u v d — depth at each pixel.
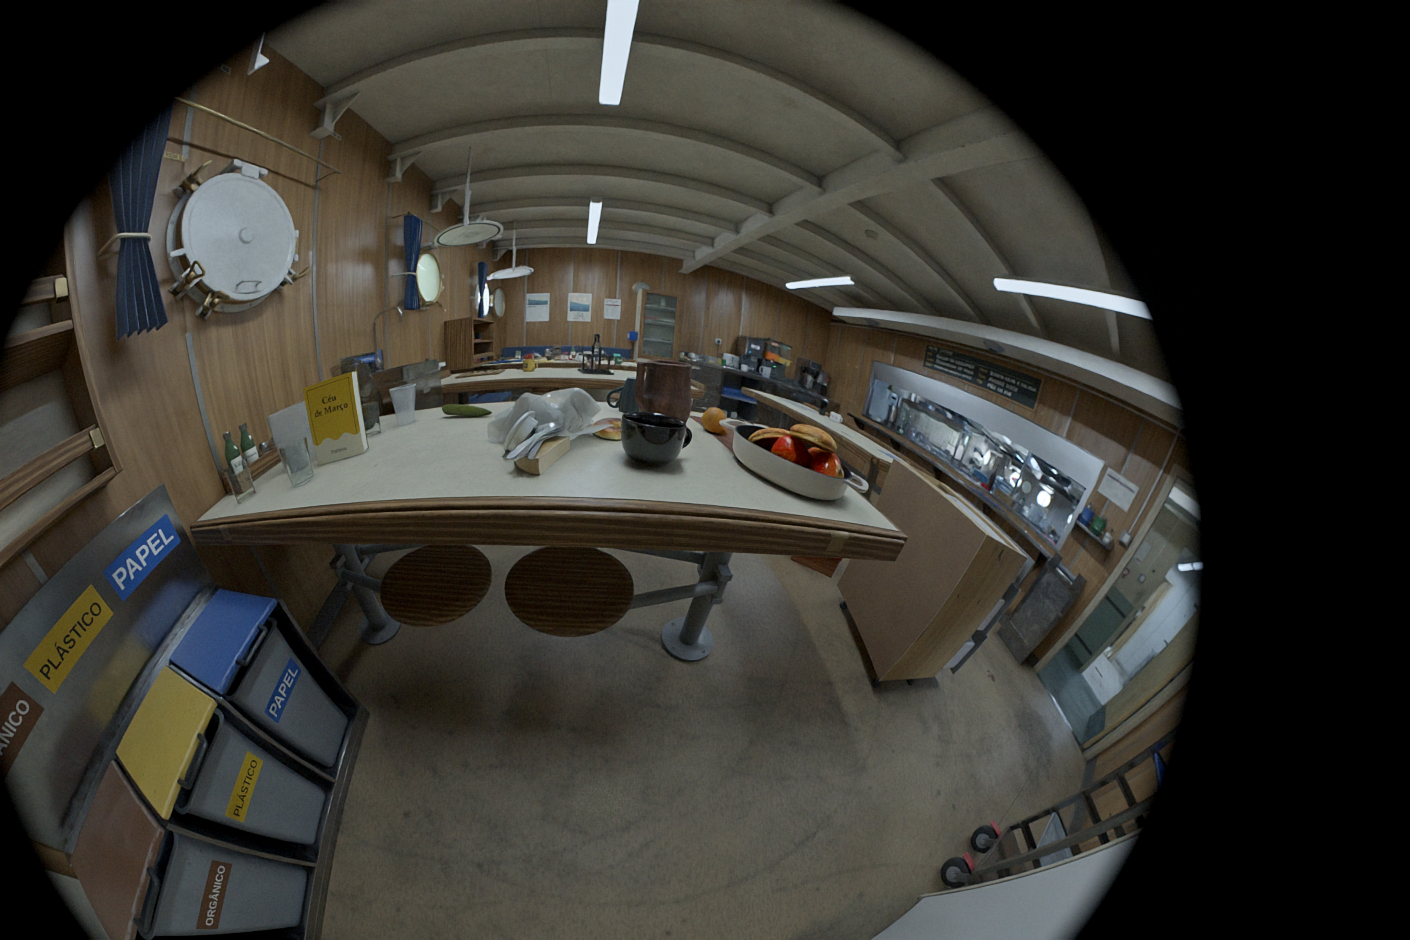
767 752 0.804
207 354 0.306
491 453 0.570
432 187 0.911
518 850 0.592
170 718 0.190
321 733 0.623
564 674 1.064
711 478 0.522
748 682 1.029
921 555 0.715
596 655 1.132
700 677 1.057
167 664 0.268
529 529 0.427
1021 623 0.745
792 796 0.665
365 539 0.430
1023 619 0.729
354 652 1.036
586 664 1.100
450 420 0.803
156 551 0.278
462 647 1.122
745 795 0.700
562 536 0.434
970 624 0.586
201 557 0.445
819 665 1.059
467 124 0.415
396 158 0.478
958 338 0.867
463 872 0.515
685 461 0.577
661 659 1.121
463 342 2.009
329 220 0.459
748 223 1.283
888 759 0.660
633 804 0.714
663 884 0.512
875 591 0.987
